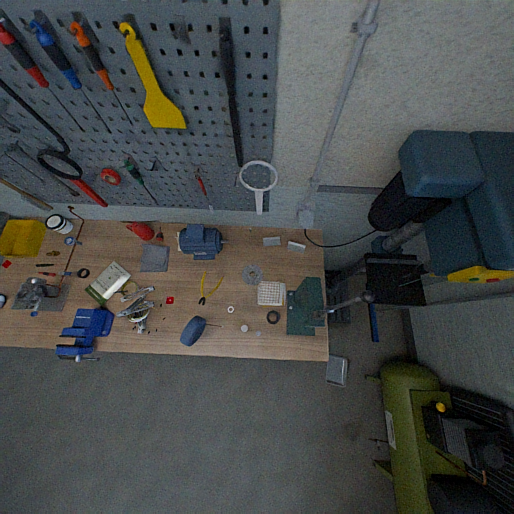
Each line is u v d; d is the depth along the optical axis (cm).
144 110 52.3
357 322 188.7
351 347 181.8
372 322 183.8
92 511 146.1
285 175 78.9
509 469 94.1
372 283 97.6
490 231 48.9
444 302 126.3
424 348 161.7
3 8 38.7
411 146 55.3
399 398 132.4
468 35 40.6
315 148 66.8
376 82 48.7
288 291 103.2
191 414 165.0
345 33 41.1
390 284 97.5
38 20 39.9
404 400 130.2
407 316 182.4
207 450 157.7
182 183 85.9
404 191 60.7
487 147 52.7
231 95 47.4
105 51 44.1
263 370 175.5
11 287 105.8
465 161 51.4
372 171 75.0
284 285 106.3
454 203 60.8
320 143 65.0
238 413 165.5
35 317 101.2
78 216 111.3
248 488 150.7
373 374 175.2
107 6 37.8
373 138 62.5
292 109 55.5
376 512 147.0
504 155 51.9
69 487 150.1
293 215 105.4
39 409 165.3
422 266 79.7
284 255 112.5
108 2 37.4
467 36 40.7
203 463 155.2
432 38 41.2
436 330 151.3
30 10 38.6
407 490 119.9
